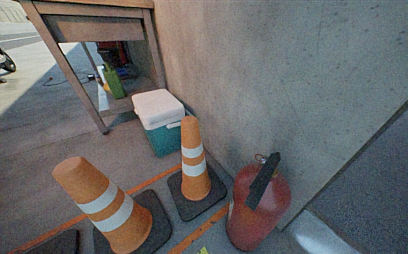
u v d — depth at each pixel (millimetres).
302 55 299
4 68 2441
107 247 522
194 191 643
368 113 245
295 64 316
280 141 422
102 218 391
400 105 215
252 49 395
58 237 546
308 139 349
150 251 514
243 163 634
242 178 368
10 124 1208
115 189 413
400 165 877
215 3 451
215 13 465
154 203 654
